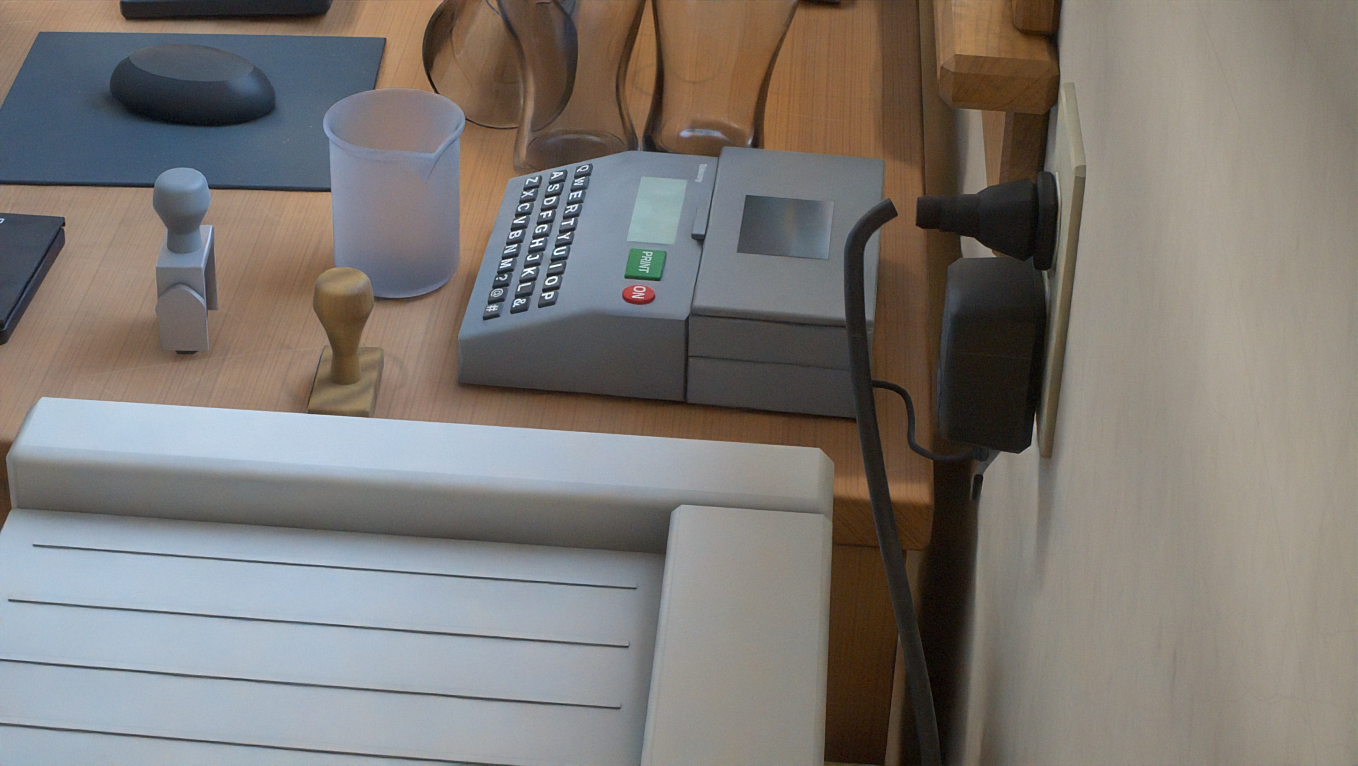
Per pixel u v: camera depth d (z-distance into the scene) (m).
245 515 1.182
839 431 1.314
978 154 1.426
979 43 1.011
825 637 1.076
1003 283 0.958
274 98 1.590
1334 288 0.472
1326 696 0.457
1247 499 0.550
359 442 1.185
